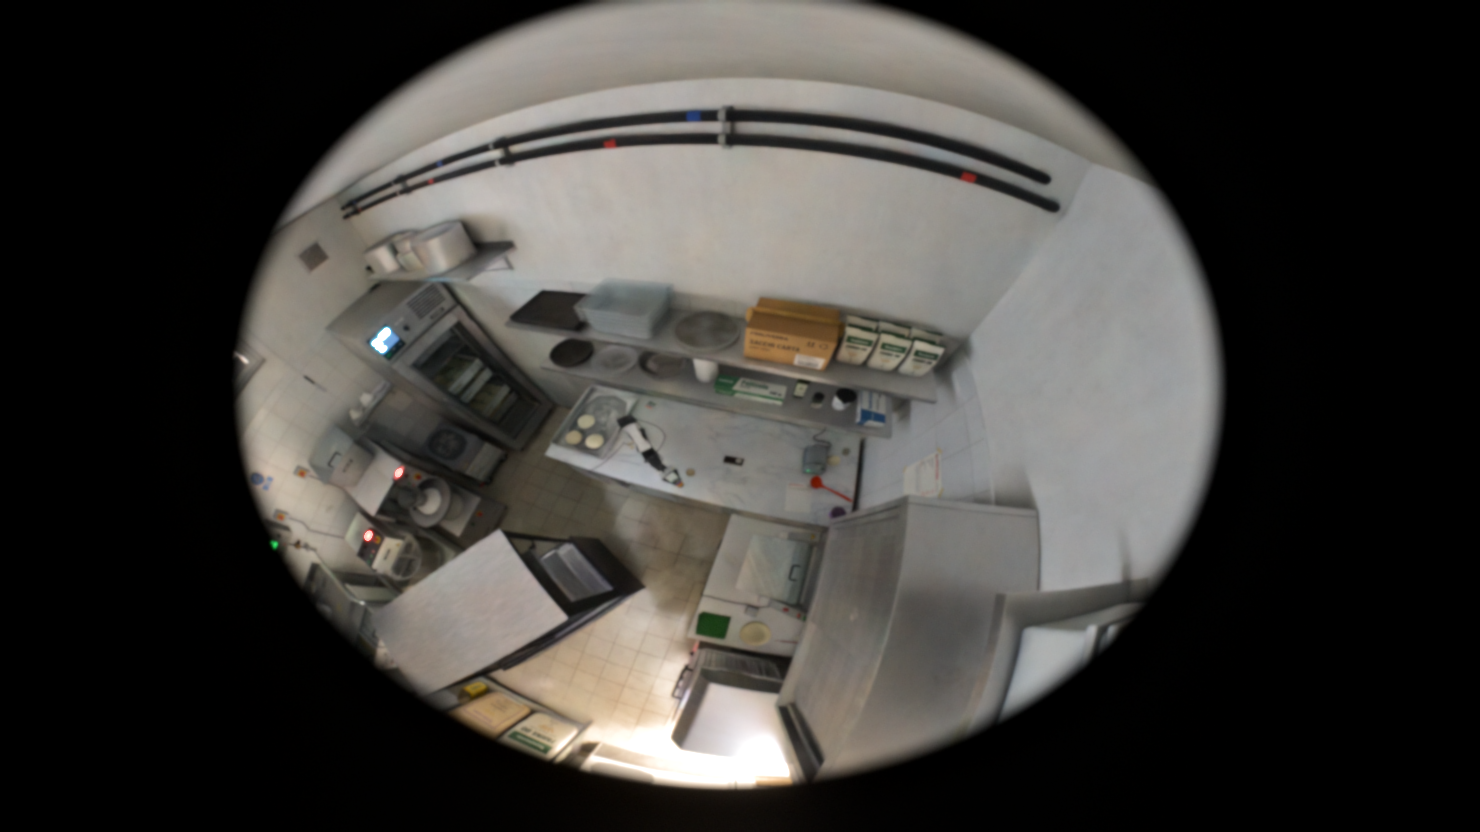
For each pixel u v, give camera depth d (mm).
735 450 1934
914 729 226
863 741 225
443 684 560
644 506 2494
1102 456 384
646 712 1302
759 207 840
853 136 573
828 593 731
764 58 277
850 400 1360
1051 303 611
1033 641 174
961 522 508
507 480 2575
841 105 503
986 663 192
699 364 1415
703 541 2311
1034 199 496
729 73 421
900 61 191
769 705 727
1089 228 437
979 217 654
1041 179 442
